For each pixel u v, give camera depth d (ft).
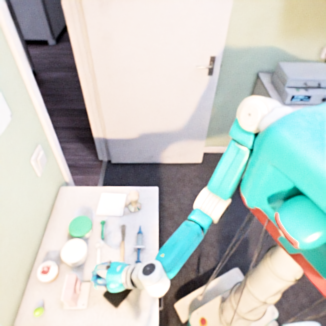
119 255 3.092
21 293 2.727
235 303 3.802
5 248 2.431
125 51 5.479
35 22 13.308
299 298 5.486
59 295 2.766
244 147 2.296
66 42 14.448
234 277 5.329
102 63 5.656
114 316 2.644
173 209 6.952
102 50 5.446
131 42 5.345
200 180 7.692
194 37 5.315
